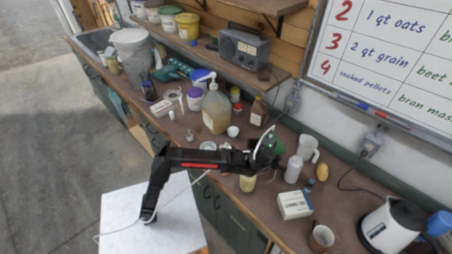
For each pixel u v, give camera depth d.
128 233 0.899
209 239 1.753
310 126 1.266
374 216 0.851
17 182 2.097
